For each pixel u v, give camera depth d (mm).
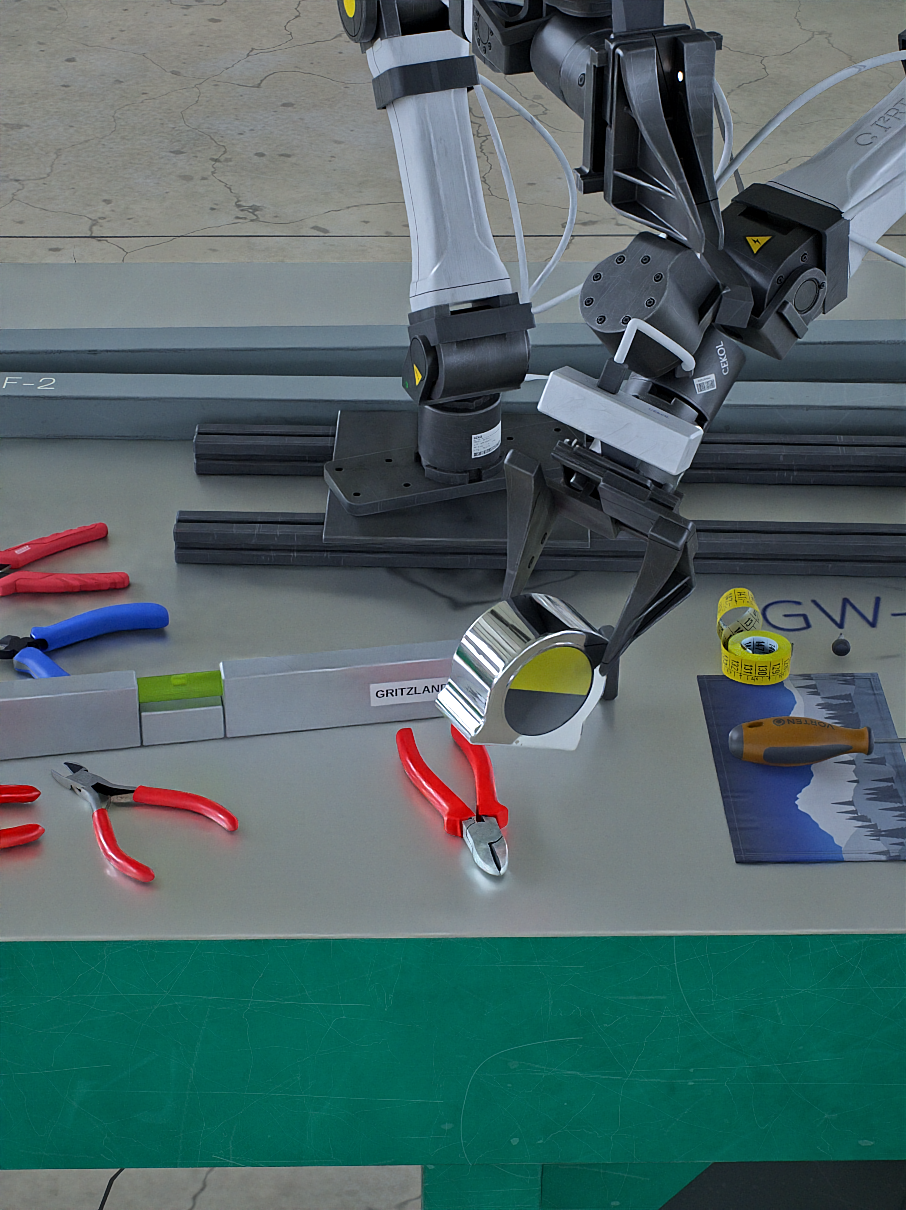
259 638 1826
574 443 1495
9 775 1685
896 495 2005
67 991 1575
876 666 1802
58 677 1693
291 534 1892
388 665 1712
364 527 1886
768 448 2004
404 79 1829
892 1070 1626
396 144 1875
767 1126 1650
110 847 1604
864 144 1564
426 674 1722
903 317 2271
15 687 1683
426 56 1835
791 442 2016
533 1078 1623
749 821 1645
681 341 1482
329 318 2260
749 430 2059
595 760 1704
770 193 1551
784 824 1642
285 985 1576
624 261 1481
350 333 2146
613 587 1887
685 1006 1593
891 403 2049
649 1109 1640
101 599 1867
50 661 1772
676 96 1487
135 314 2263
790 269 1515
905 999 1594
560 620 1528
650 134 1463
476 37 1637
